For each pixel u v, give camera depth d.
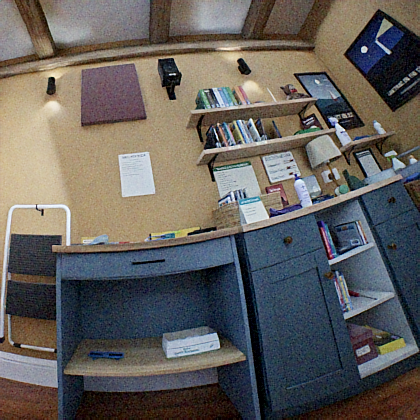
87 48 2.188
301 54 1.744
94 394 0.625
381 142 1.043
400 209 0.526
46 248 1.073
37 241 1.101
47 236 1.115
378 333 0.372
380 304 0.422
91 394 0.625
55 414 0.488
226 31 2.033
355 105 1.288
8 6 1.779
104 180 1.371
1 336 0.802
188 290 0.887
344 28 1.282
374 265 0.495
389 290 0.404
